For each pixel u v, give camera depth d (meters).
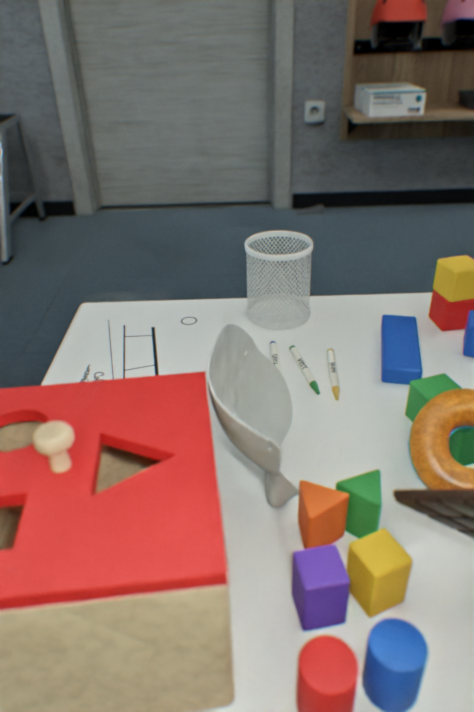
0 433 0.407
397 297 0.768
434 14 2.224
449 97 2.385
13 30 2.259
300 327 0.707
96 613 0.271
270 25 2.310
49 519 0.296
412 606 0.384
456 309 0.672
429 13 2.222
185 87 2.458
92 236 2.419
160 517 0.295
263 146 2.592
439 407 0.456
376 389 0.593
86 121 2.515
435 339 0.674
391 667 0.306
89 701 0.311
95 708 0.316
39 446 0.310
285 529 0.442
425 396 0.515
